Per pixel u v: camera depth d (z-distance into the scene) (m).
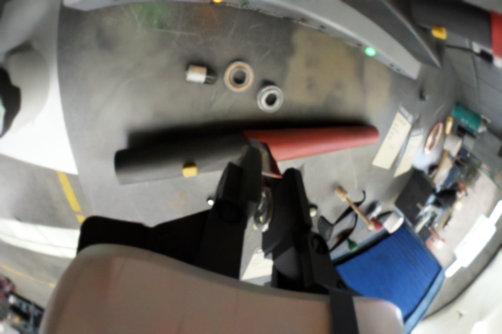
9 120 0.110
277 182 0.100
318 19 0.135
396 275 1.631
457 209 4.680
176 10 0.134
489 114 0.373
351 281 1.632
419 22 0.098
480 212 3.367
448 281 4.194
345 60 0.215
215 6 0.143
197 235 0.054
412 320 1.023
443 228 5.305
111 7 0.107
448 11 0.057
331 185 0.345
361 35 0.150
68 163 0.296
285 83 0.210
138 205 0.231
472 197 3.921
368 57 0.222
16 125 0.143
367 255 1.934
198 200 0.259
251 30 0.166
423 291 1.334
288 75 0.205
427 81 0.299
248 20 0.160
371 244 2.235
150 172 0.168
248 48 0.176
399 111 0.307
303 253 0.066
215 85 0.187
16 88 0.111
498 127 0.370
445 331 2.052
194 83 0.179
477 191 3.672
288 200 0.086
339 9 0.130
